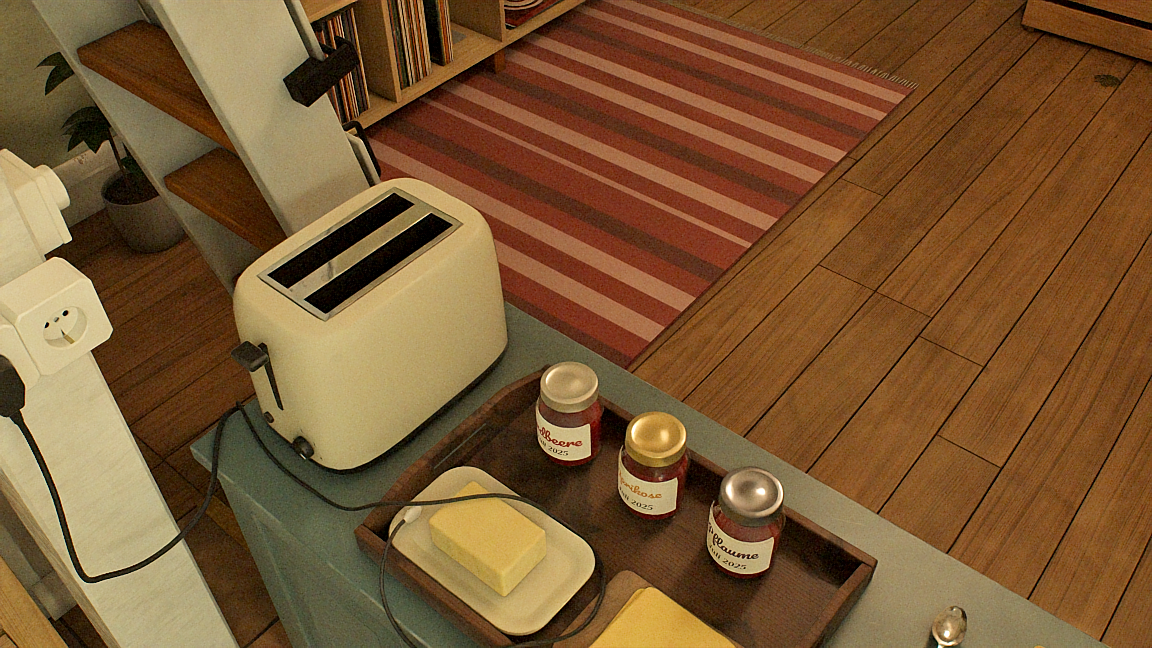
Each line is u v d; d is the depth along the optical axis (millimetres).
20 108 2508
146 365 2352
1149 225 2654
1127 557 1924
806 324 2408
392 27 2843
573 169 2869
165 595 1179
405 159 2922
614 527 986
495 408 1046
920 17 3502
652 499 959
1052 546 1948
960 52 3324
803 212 2725
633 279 2527
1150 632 1808
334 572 969
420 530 979
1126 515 1994
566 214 2721
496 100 3142
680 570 949
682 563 955
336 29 2683
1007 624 906
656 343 2373
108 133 2482
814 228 2668
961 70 3240
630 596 920
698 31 3437
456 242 1015
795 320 2419
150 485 1086
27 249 854
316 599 1135
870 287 2498
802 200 2757
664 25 3472
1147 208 2707
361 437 1010
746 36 3407
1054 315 2413
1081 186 2783
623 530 983
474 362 1102
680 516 993
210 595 1246
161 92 1296
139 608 1154
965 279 2512
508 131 3016
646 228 2671
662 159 2896
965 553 1942
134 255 2645
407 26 2879
